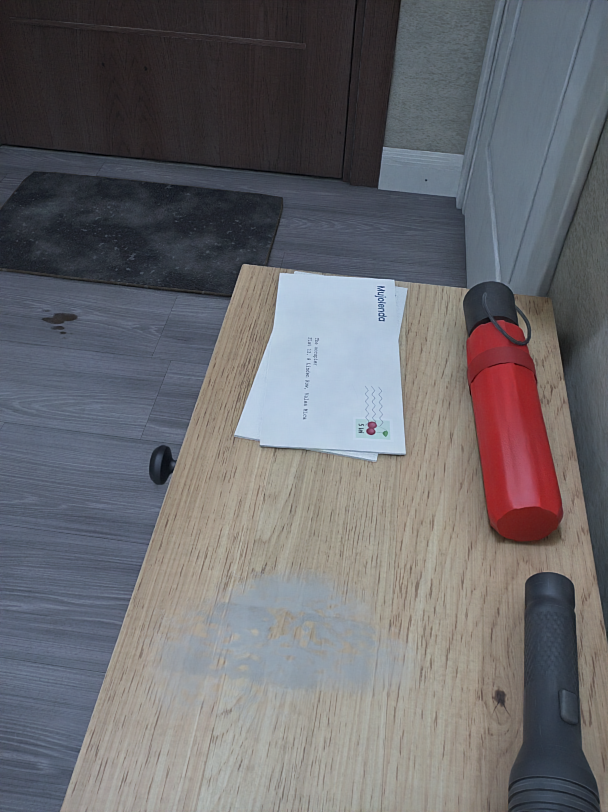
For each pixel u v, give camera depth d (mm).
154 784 392
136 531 1073
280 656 443
